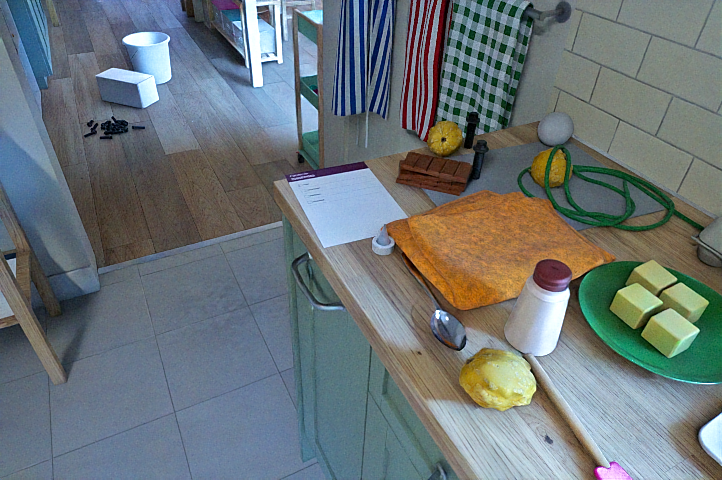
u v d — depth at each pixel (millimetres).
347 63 1590
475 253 681
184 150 2768
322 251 722
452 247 689
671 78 824
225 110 3180
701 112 796
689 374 558
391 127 1713
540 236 714
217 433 1477
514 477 474
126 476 1370
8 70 1397
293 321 1054
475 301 622
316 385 1092
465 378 509
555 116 953
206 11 4895
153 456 1417
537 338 571
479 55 1113
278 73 3697
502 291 633
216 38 4271
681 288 626
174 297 1899
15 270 1551
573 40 971
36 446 1428
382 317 626
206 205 2370
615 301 627
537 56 1071
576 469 482
